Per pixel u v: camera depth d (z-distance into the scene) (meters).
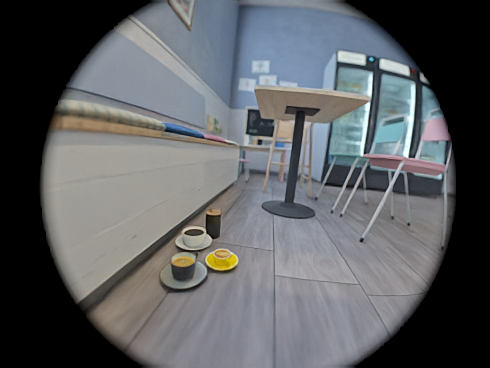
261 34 3.042
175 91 1.382
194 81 1.803
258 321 0.424
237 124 3.395
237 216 1.133
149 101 1.084
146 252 0.631
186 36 1.493
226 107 3.125
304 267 0.668
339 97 0.857
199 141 0.887
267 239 0.868
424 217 1.445
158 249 0.691
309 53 3.005
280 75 3.144
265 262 0.682
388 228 1.132
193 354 0.323
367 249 0.833
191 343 0.348
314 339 0.378
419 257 0.755
